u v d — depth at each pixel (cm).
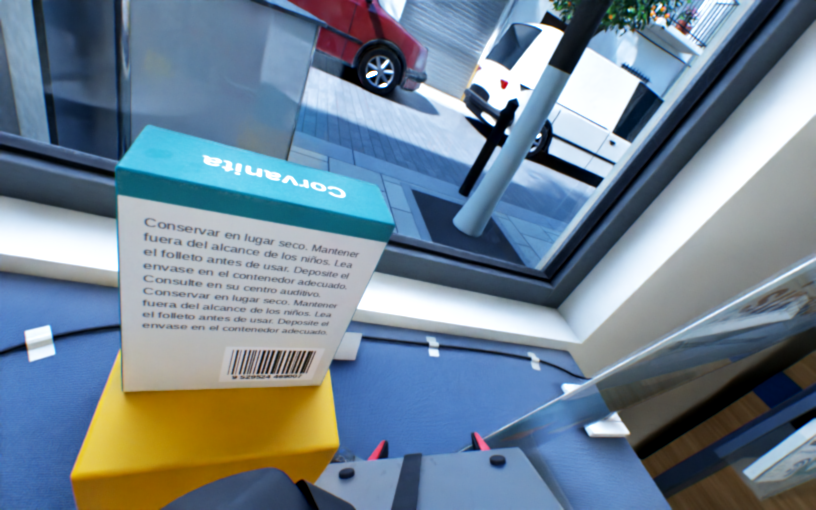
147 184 15.0
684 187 56.3
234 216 17.1
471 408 46.2
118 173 14.5
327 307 23.1
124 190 14.9
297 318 22.9
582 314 68.2
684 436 98.1
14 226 37.5
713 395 98.6
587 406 25.4
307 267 20.5
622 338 69.0
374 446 36.9
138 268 17.4
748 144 49.7
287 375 26.5
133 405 22.3
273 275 20.1
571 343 66.3
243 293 20.3
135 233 16.2
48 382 29.7
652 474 103.1
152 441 21.2
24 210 39.5
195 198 16.0
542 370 58.8
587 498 42.7
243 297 20.5
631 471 49.2
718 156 52.8
